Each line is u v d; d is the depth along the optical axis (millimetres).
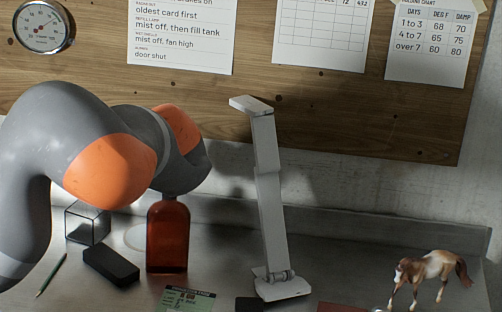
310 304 2079
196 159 1765
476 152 2170
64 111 1366
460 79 2065
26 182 1401
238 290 2101
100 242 2170
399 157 2180
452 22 2006
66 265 2129
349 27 2033
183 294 2071
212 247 2233
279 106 2143
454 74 2062
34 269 2108
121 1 2053
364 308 2082
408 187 2232
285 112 2149
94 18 2079
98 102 1401
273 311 2048
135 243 2220
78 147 1352
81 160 1352
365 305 2091
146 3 2048
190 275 2134
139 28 2078
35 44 2097
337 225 2281
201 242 2247
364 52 2056
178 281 2112
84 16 2078
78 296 2040
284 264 2095
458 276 2118
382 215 2261
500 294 2359
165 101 2164
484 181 2205
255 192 2277
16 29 2079
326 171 2231
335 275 2177
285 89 2121
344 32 2039
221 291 2093
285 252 2096
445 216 2262
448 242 2276
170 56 2104
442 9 1994
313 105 2134
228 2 2030
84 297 2038
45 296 2031
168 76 2132
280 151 2215
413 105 2112
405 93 2099
